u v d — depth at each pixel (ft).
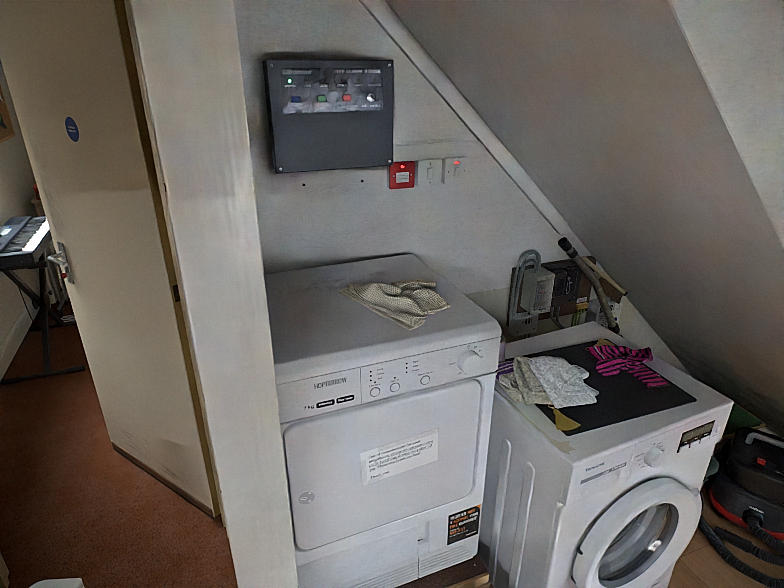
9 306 11.010
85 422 8.772
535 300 6.475
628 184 4.285
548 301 6.549
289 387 3.625
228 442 2.417
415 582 5.106
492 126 5.523
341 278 5.016
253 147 4.892
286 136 4.694
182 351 5.844
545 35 3.304
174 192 1.904
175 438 6.744
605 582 4.944
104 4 4.456
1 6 5.427
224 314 2.160
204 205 1.960
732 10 2.488
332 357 3.724
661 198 4.063
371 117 4.907
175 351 5.916
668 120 3.115
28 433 8.513
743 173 3.020
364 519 4.414
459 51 4.491
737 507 6.583
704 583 6.106
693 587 6.059
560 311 7.086
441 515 4.833
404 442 4.206
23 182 13.174
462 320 4.218
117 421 7.692
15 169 12.734
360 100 4.806
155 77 1.741
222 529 6.790
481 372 4.282
